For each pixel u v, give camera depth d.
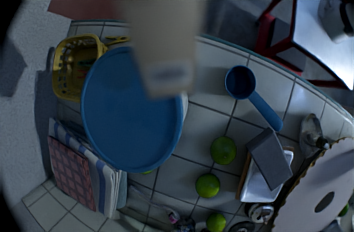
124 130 0.170
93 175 0.271
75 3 0.255
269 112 0.218
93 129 0.178
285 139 0.263
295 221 0.261
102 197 0.280
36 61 0.214
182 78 0.059
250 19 0.955
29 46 0.173
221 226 0.276
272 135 0.195
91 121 0.176
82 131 0.310
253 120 0.266
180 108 0.153
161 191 0.328
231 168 0.291
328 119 0.235
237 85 0.256
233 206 0.311
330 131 0.239
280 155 0.198
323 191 0.233
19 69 0.164
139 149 0.172
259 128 0.267
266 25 0.764
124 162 0.180
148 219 0.359
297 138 0.258
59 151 0.243
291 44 0.386
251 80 0.233
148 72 0.052
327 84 0.494
